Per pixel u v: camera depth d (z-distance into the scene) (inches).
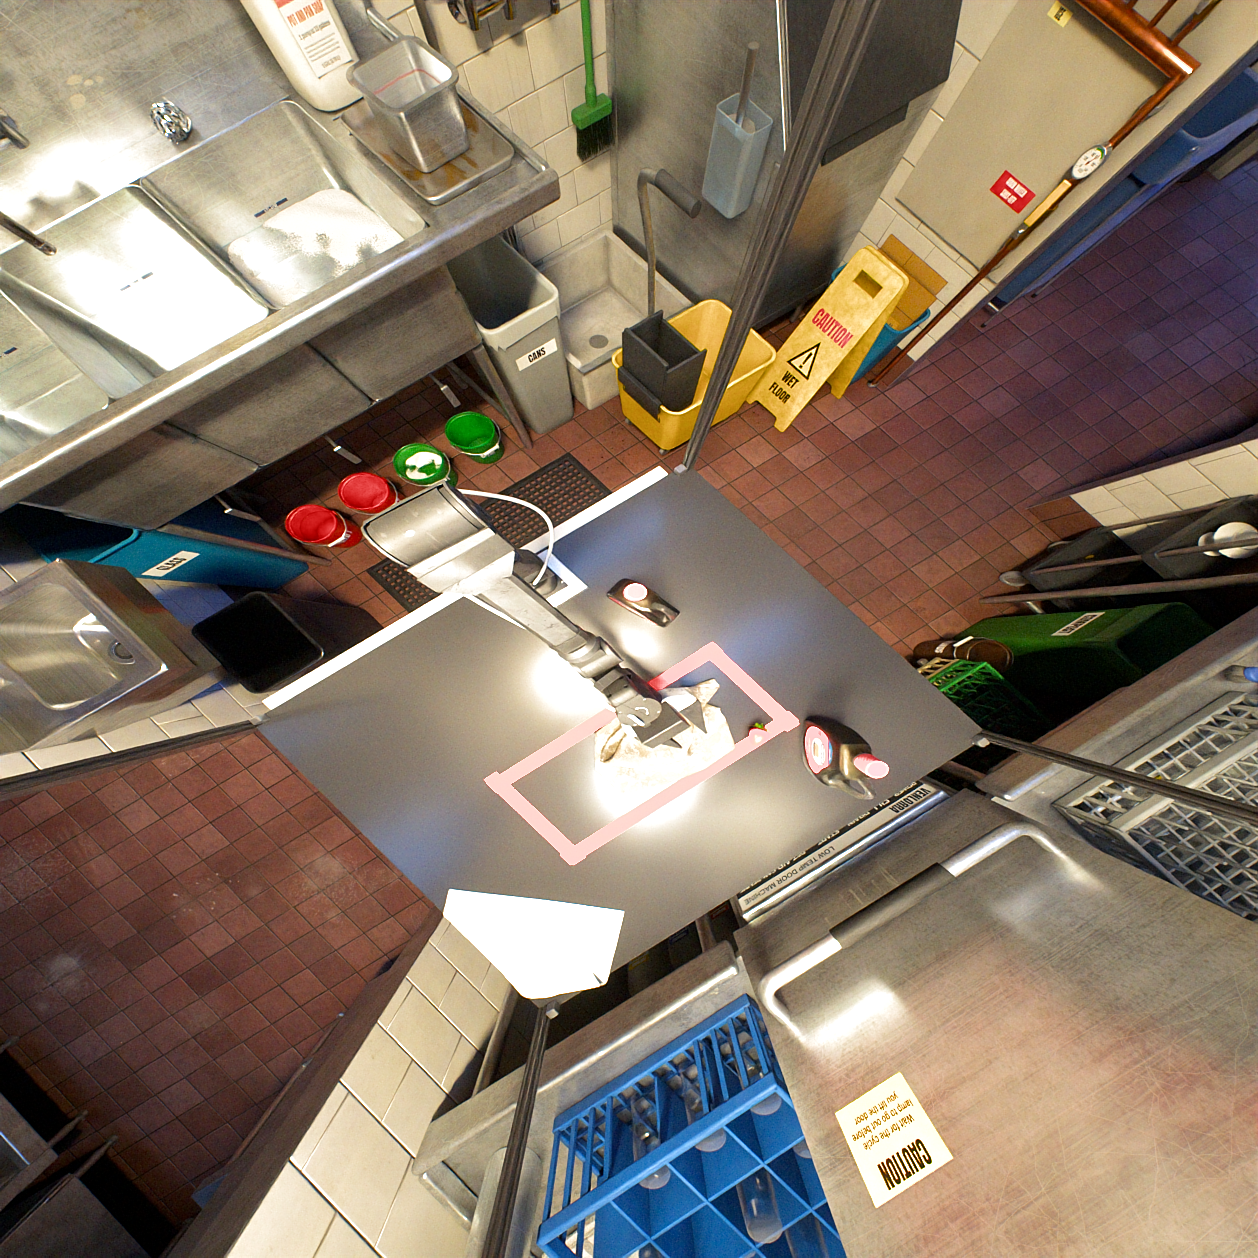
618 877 27.14
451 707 27.76
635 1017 27.26
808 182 10.29
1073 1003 17.01
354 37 30.45
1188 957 16.43
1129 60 30.35
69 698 30.03
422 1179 25.99
